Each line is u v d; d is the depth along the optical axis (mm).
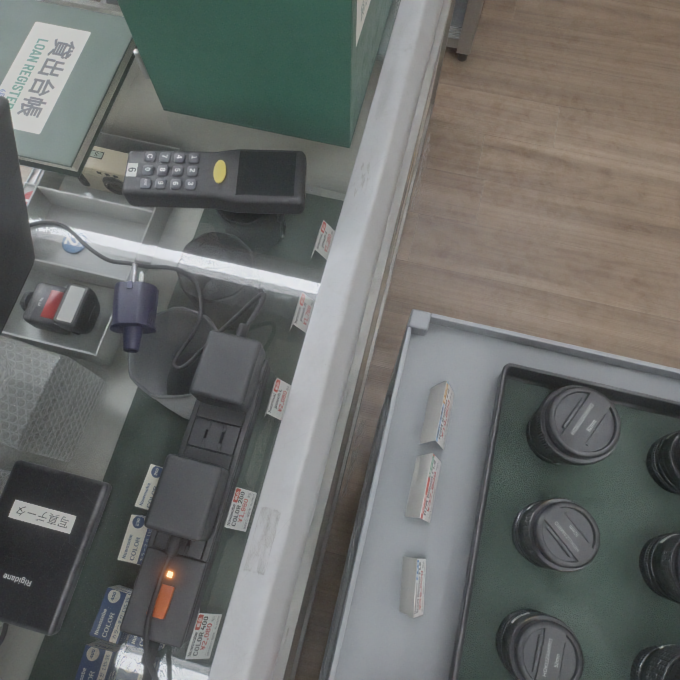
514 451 588
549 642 473
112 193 903
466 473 586
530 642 476
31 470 440
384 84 574
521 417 599
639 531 561
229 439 434
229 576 718
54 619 406
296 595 712
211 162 517
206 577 417
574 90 1709
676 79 1719
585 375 619
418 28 598
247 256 763
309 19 418
